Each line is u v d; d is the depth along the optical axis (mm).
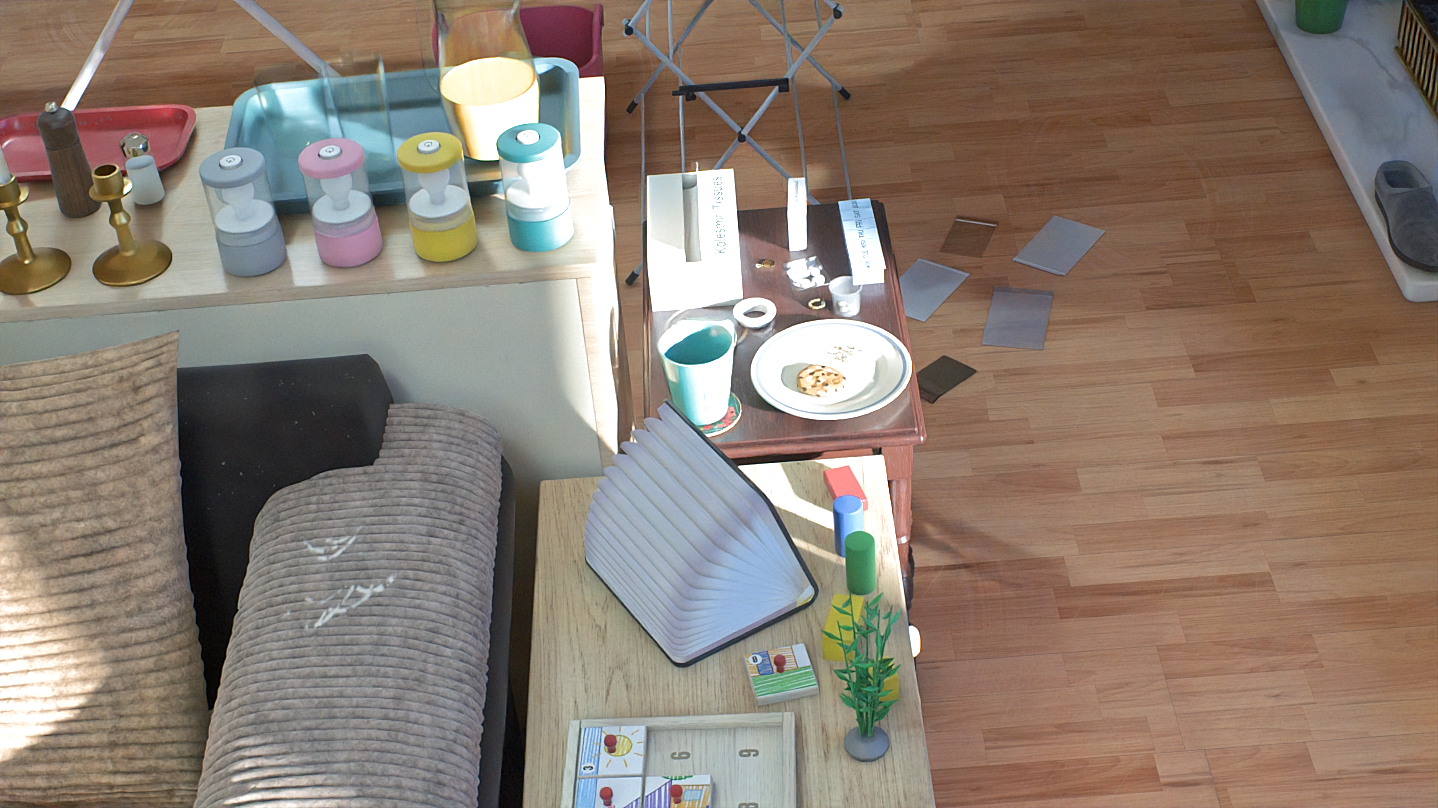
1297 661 2827
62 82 4345
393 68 4297
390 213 2409
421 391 2399
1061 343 3417
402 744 1923
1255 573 2966
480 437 2302
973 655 2877
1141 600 2939
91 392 2097
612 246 2712
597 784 2053
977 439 3240
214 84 4294
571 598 2291
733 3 4422
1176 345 3393
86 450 2089
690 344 2506
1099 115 3968
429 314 2334
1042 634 2899
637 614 2243
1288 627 2879
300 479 2232
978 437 3243
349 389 2235
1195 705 2777
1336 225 3630
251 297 2310
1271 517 3056
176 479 2139
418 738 1933
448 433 2281
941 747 2749
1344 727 2730
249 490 2235
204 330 2335
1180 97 4000
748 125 3442
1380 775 2663
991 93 4059
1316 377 3304
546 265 2304
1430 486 3085
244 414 2220
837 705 2140
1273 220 3654
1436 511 3042
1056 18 4277
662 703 2158
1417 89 3878
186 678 2136
